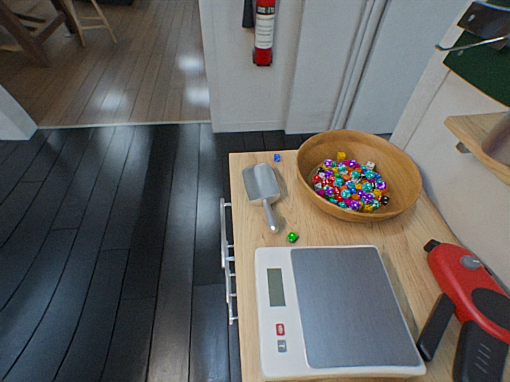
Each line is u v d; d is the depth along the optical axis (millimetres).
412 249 567
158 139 2167
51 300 1357
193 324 1292
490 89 505
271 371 384
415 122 704
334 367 388
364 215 525
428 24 1649
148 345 1229
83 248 1534
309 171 690
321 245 568
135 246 1551
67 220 1652
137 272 1451
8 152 2029
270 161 731
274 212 620
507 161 385
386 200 601
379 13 1601
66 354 1217
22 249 1526
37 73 2790
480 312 451
